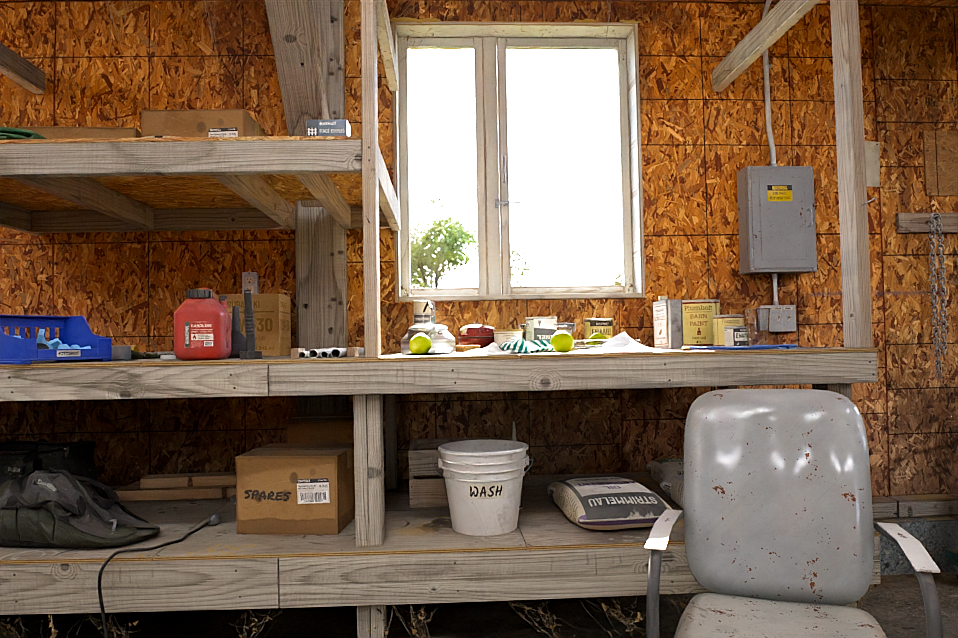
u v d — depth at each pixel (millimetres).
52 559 1863
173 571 1880
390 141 2985
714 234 3044
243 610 2674
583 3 3045
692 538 1758
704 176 3049
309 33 2409
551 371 1935
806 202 2951
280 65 2481
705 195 3047
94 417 2891
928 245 3091
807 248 2945
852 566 1616
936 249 3092
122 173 1908
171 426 2905
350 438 2511
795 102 3080
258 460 2096
